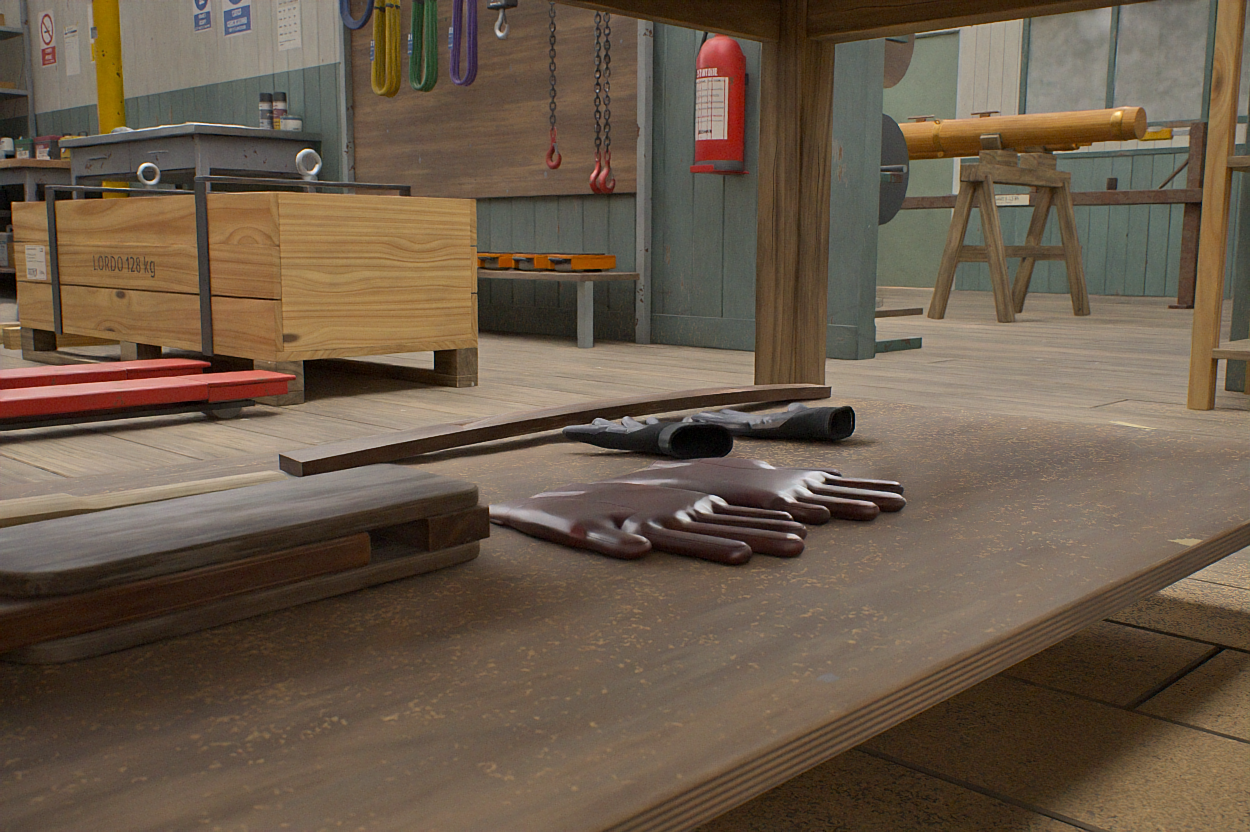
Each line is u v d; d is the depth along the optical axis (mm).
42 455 2118
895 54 4177
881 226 10089
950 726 951
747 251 4151
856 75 3786
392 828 404
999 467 1058
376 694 523
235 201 2789
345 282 2842
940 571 723
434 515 699
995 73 9209
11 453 2137
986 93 9274
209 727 488
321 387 3113
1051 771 872
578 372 3494
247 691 526
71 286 3483
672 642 592
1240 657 1117
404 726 489
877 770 872
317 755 461
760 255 1604
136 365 2803
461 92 5095
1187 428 2489
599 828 408
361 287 2875
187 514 657
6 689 529
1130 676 1065
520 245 4966
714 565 733
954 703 998
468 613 637
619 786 436
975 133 5911
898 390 3105
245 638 596
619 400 1281
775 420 1191
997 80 9203
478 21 4975
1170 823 796
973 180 5724
